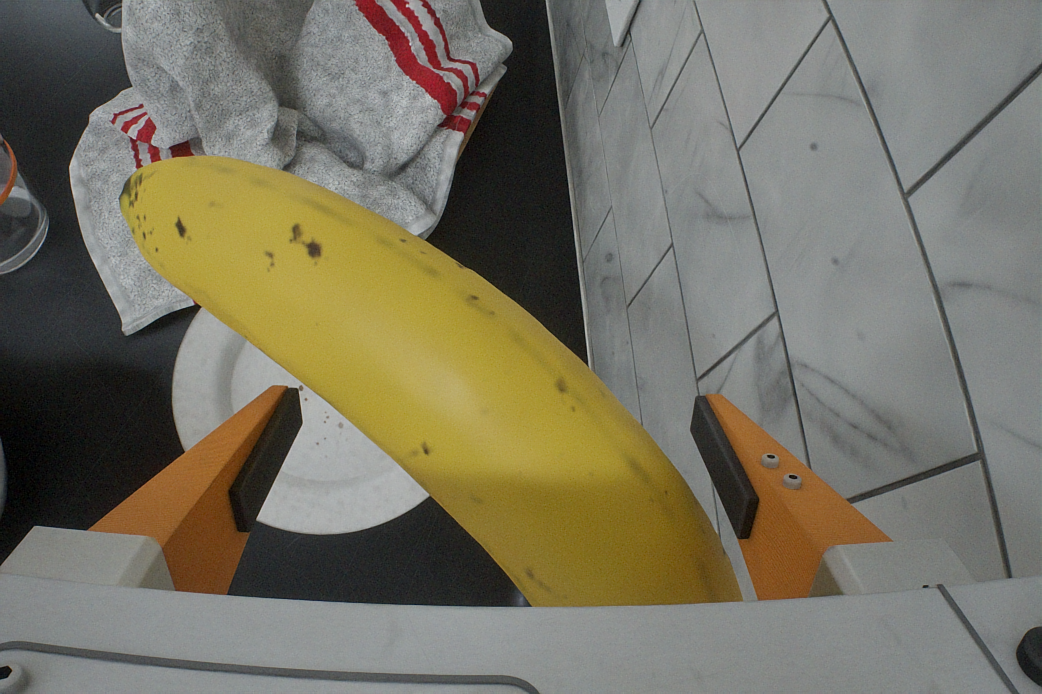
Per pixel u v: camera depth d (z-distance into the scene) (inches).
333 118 18.67
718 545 4.38
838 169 8.40
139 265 17.64
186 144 19.43
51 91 19.50
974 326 6.20
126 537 2.70
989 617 1.97
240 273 4.13
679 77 13.36
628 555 3.96
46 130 18.92
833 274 8.57
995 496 5.86
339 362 4.06
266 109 17.29
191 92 15.82
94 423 16.03
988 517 5.92
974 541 6.07
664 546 4.02
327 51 19.03
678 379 13.54
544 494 3.95
